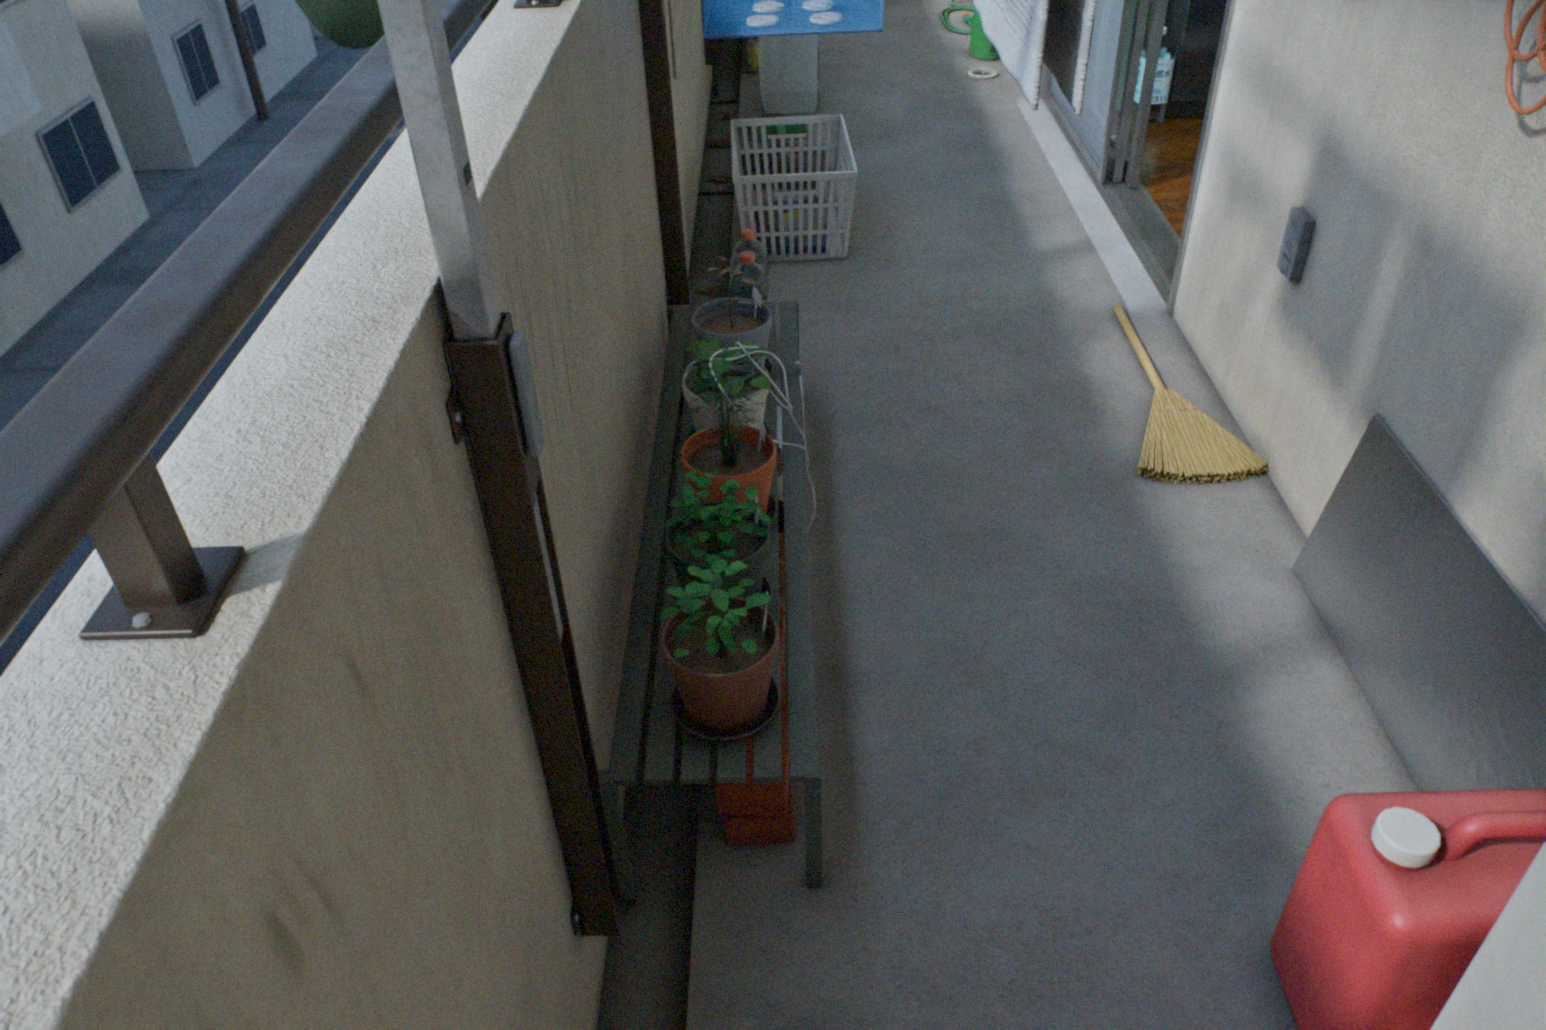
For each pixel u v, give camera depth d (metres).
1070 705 1.854
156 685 0.550
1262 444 2.363
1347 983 1.264
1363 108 1.915
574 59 1.522
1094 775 1.740
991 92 4.329
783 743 1.654
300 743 0.622
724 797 1.606
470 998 0.925
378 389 0.766
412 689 0.807
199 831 0.515
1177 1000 1.451
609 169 1.804
